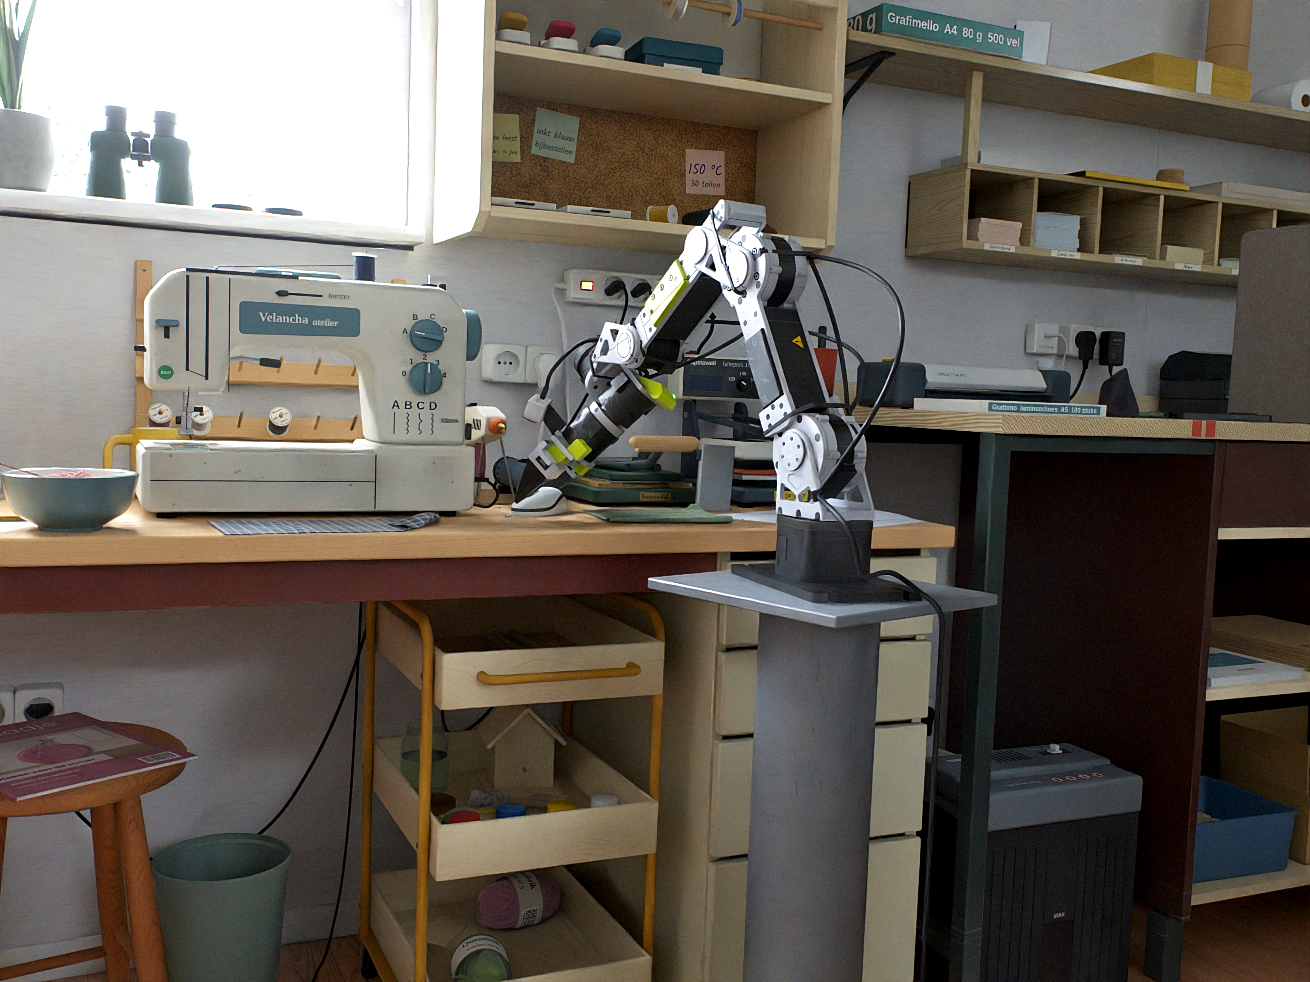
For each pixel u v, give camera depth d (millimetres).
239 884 1692
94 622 1855
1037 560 2262
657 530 1551
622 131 2114
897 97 2351
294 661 1981
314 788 2012
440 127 1965
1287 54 2756
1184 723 1961
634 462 1914
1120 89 2307
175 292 1473
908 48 2103
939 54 2130
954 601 1294
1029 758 1987
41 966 1572
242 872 1860
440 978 1722
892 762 1749
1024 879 1866
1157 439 1861
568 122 2073
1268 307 2142
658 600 1799
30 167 1710
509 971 1674
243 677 1950
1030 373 2071
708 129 2180
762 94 1956
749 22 2194
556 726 2001
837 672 1300
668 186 2158
